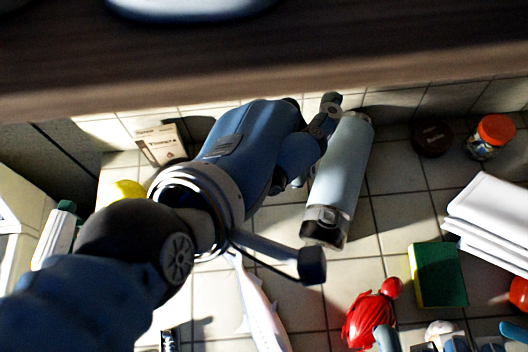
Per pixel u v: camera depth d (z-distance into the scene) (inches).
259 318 22.92
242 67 6.34
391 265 24.81
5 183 25.56
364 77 6.66
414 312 23.51
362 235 25.79
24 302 7.35
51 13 7.20
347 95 25.63
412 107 27.50
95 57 6.65
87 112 6.97
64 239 18.08
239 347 23.33
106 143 28.81
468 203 24.06
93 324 7.69
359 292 24.23
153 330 24.09
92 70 6.53
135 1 6.40
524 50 6.33
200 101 6.93
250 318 23.20
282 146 15.04
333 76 6.57
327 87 6.84
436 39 6.31
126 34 6.84
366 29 6.51
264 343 22.21
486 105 27.98
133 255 9.08
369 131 26.04
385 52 6.27
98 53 6.69
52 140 27.10
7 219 26.47
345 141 25.22
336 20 6.64
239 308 24.31
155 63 6.50
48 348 7.01
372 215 26.34
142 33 6.82
